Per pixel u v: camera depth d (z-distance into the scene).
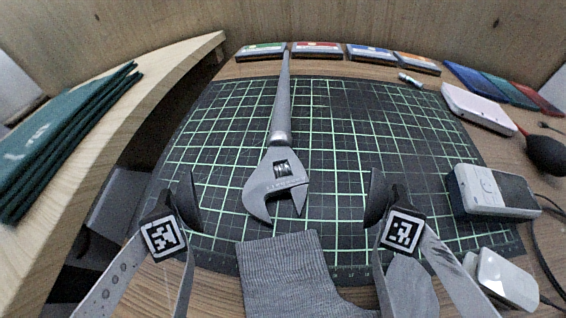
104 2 0.285
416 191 0.152
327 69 0.311
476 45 0.307
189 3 0.341
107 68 0.482
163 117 0.719
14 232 0.077
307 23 0.394
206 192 0.169
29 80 0.888
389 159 0.177
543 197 0.104
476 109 0.196
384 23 0.353
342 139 0.198
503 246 0.097
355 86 0.266
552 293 0.060
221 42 0.450
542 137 0.133
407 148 0.185
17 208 0.087
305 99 0.248
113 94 0.210
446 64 0.350
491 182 0.113
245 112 0.240
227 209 0.158
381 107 0.231
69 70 0.458
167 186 0.176
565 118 0.214
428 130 0.200
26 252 0.067
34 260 0.065
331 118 0.220
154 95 0.228
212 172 0.184
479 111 0.193
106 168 0.153
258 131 0.215
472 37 0.296
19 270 0.057
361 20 0.362
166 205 0.082
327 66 0.319
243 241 0.139
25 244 0.071
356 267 0.119
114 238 0.761
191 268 0.055
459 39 0.315
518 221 0.100
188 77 0.551
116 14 0.323
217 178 0.179
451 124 0.206
